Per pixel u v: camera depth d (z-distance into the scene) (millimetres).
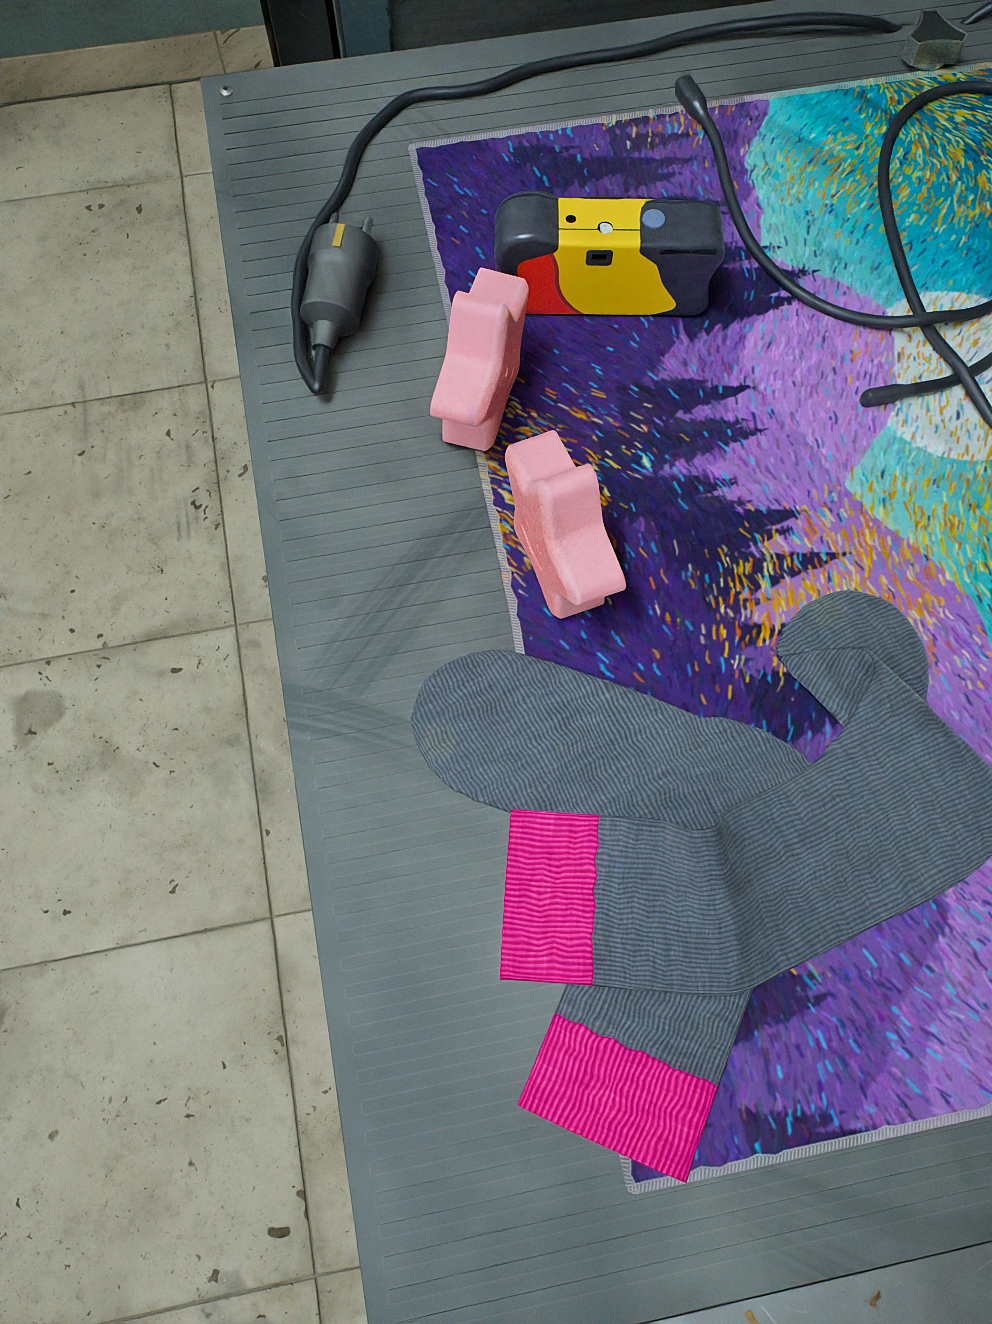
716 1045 466
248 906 1351
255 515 1541
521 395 582
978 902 492
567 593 482
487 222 623
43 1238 1219
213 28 1747
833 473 568
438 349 593
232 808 1394
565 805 501
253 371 587
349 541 552
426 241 619
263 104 653
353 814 503
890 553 552
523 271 565
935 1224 447
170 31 1737
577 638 533
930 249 620
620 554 549
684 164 640
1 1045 1289
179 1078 1280
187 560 1515
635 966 474
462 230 620
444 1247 441
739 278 611
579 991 473
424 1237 442
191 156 1769
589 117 654
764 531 555
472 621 538
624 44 674
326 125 648
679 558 549
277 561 547
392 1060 466
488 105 656
